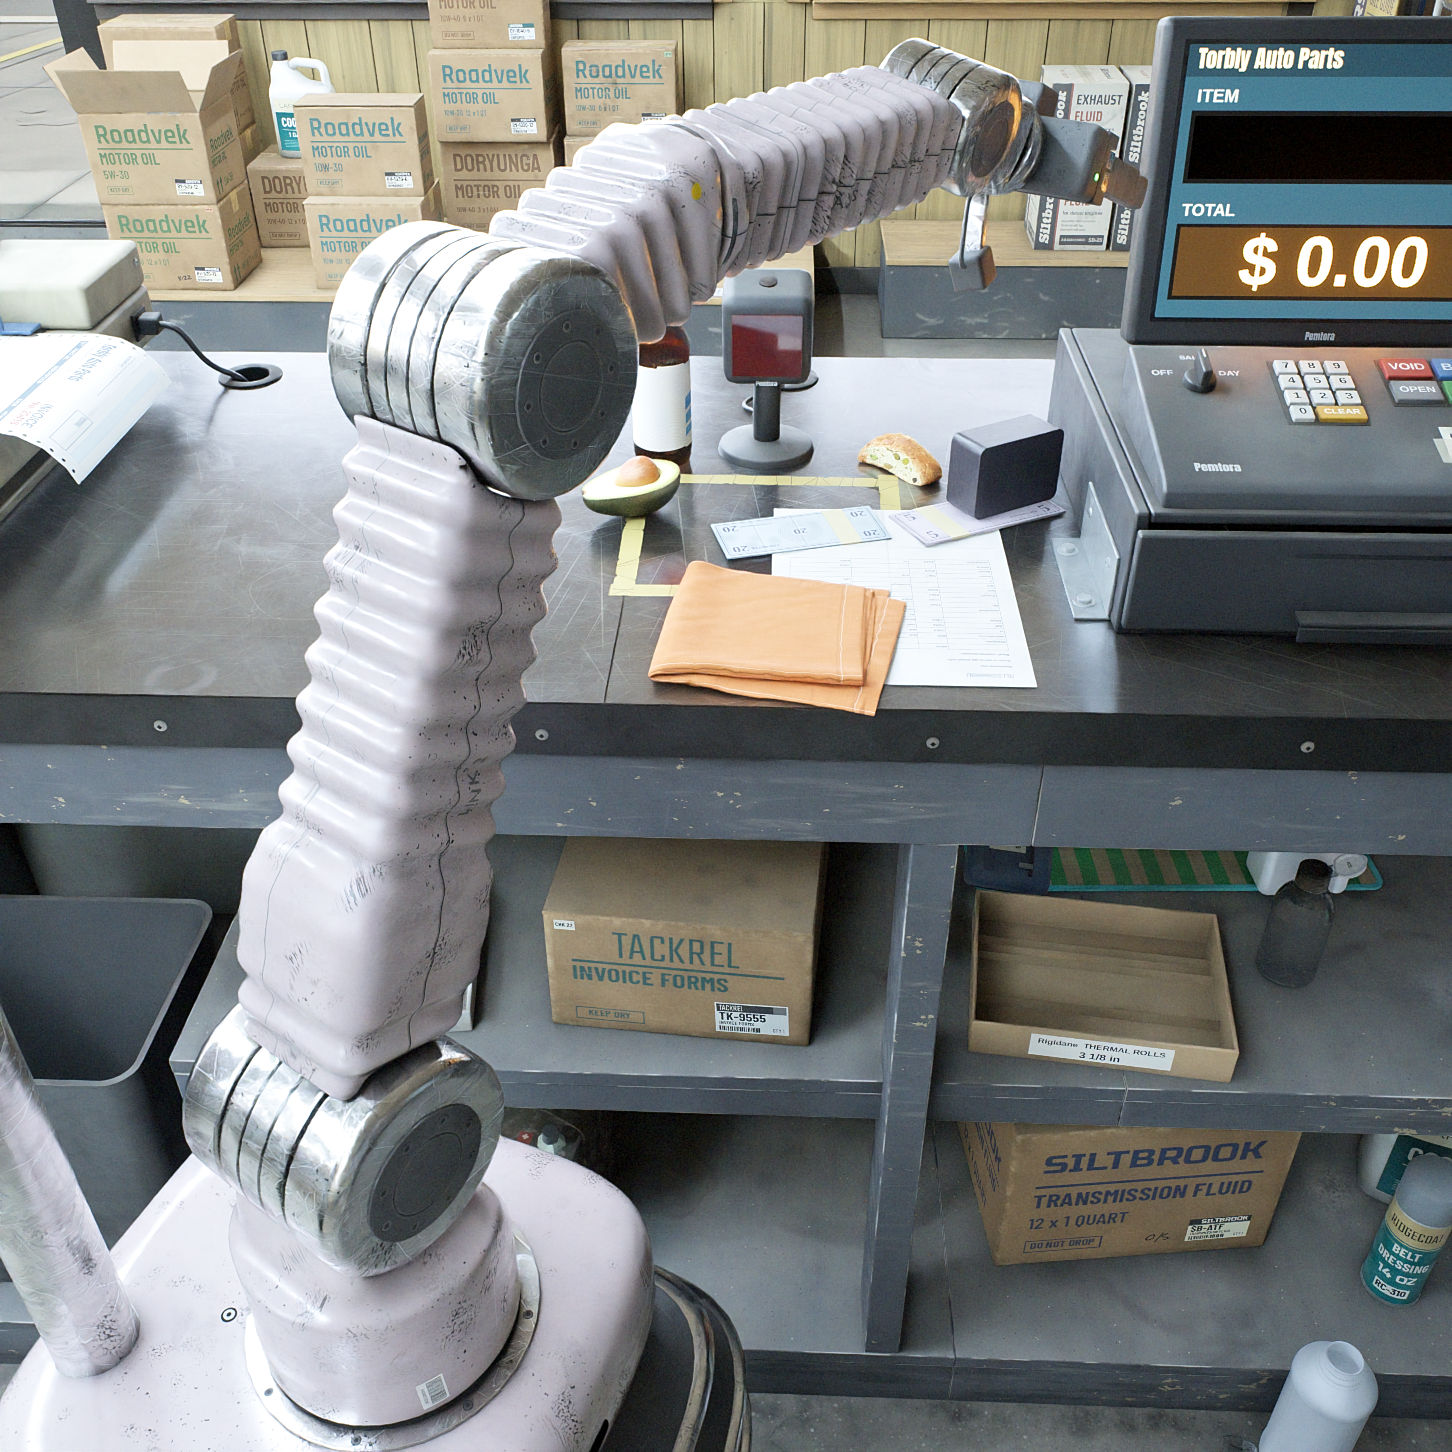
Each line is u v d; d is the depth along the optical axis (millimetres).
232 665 1150
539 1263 887
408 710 631
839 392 1594
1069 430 1380
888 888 1657
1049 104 980
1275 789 1128
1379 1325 1649
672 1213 1778
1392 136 1208
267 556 1297
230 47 4279
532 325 588
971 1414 1664
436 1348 776
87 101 3822
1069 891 1651
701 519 1349
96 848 2159
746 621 1181
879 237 4692
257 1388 820
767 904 1405
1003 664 1140
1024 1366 1625
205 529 1340
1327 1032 1474
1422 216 1235
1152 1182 1639
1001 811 1153
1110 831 1160
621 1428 945
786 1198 1795
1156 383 1193
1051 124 955
